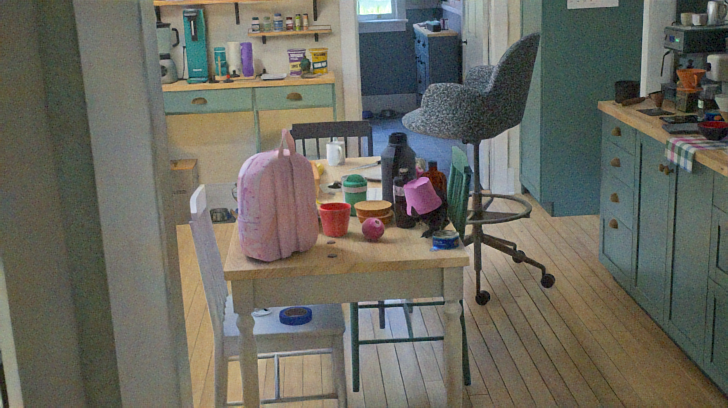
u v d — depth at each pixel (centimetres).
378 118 952.8
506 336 414.8
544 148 577.6
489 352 400.6
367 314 446.5
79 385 153.7
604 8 557.4
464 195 349.8
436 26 858.6
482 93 431.2
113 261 150.0
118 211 147.9
